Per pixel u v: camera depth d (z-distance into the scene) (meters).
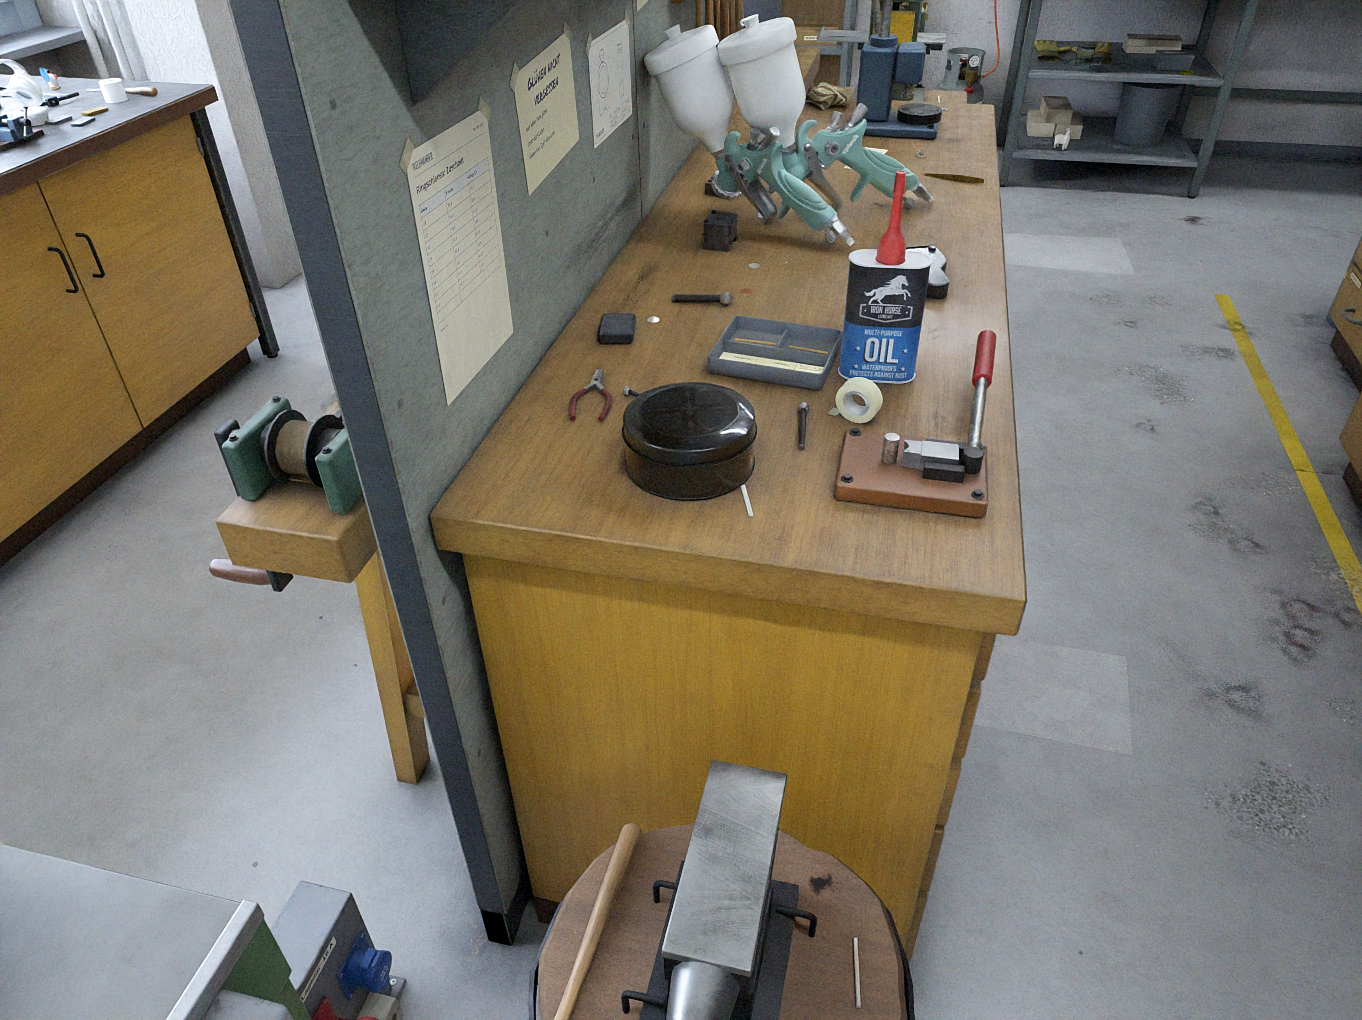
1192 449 2.704
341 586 2.315
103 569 2.384
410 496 1.030
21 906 0.644
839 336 1.325
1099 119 4.698
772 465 1.126
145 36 3.193
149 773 1.887
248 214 3.519
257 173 3.478
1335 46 4.354
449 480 1.119
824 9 4.748
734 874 0.883
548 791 1.377
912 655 1.045
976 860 1.700
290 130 0.789
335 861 1.725
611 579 1.086
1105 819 1.761
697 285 1.528
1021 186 4.427
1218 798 1.792
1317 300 3.433
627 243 1.671
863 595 0.983
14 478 2.322
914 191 1.756
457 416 1.118
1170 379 3.014
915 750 1.136
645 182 1.765
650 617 1.108
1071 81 4.693
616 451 1.156
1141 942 1.576
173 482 2.676
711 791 0.955
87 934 0.627
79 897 0.648
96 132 2.384
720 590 1.027
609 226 1.588
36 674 2.105
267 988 0.667
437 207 1.003
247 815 1.805
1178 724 1.932
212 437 2.858
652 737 1.243
